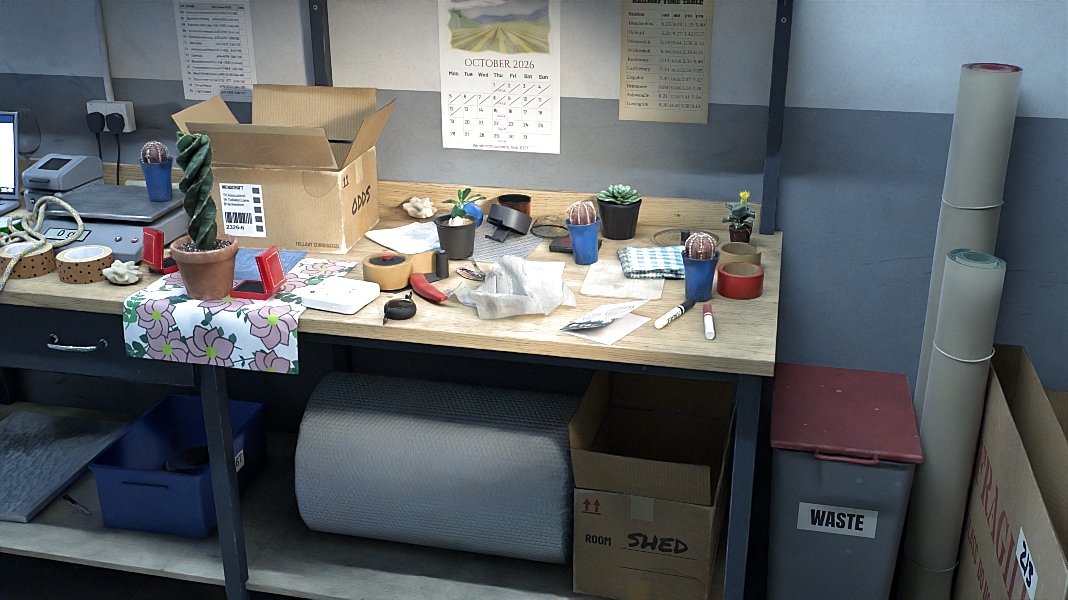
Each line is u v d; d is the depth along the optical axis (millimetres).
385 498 2439
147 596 2751
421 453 2418
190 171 2098
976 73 2259
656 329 2058
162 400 2936
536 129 2662
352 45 2695
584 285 2264
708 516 2282
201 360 2182
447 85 2674
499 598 2423
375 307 2165
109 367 2314
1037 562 1863
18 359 2363
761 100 2516
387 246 2494
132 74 2864
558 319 2105
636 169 2643
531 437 2391
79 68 2893
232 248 2178
